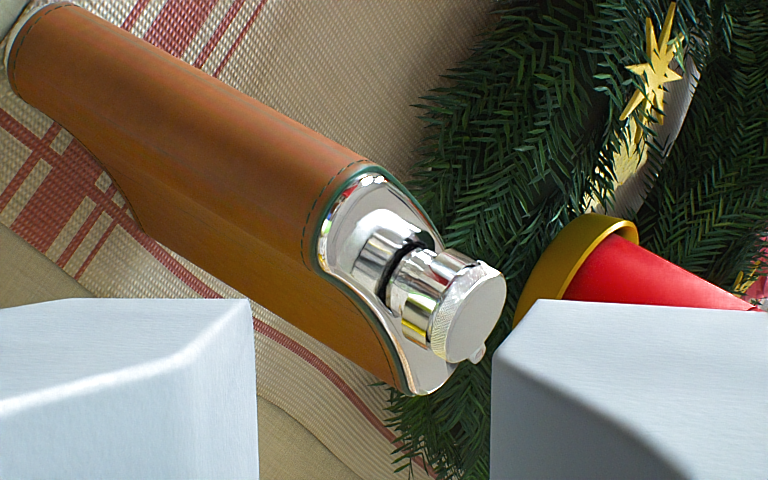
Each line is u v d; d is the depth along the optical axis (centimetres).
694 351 7.0
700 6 52.0
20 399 5.7
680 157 69.0
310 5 43.2
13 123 35.4
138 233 41.4
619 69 49.6
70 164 37.8
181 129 31.2
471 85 48.1
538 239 49.8
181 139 31.2
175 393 6.7
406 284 32.9
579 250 48.4
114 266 41.3
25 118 35.7
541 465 6.1
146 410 6.5
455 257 32.7
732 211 68.9
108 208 39.9
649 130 49.8
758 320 8.3
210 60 40.6
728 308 47.2
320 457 57.7
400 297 33.0
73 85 32.7
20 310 8.4
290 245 30.2
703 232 68.1
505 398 6.5
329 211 29.6
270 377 51.2
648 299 47.6
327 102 46.3
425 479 66.8
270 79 43.3
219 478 7.8
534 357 6.7
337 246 29.9
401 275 32.8
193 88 31.7
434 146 48.2
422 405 54.7
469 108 48.4
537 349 6.9
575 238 48.8
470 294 32.1
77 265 39.9
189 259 39.7
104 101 32.2
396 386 36.6
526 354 6.7
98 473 6.2
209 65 40.6
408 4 47.4
